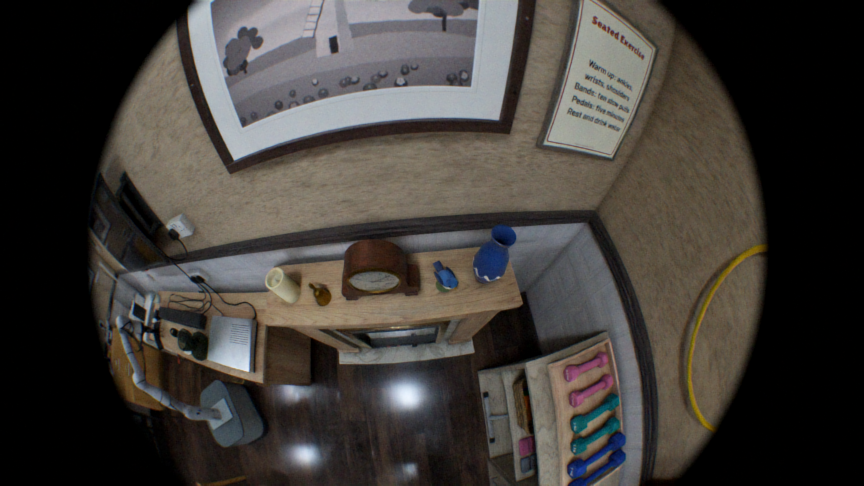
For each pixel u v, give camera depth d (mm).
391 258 543
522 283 1252
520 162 504
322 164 442
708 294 188
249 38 142
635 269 508
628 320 526
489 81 317
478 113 379
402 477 836
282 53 201
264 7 101
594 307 731
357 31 211
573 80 290
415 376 1247
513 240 534
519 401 677
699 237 230
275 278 590
